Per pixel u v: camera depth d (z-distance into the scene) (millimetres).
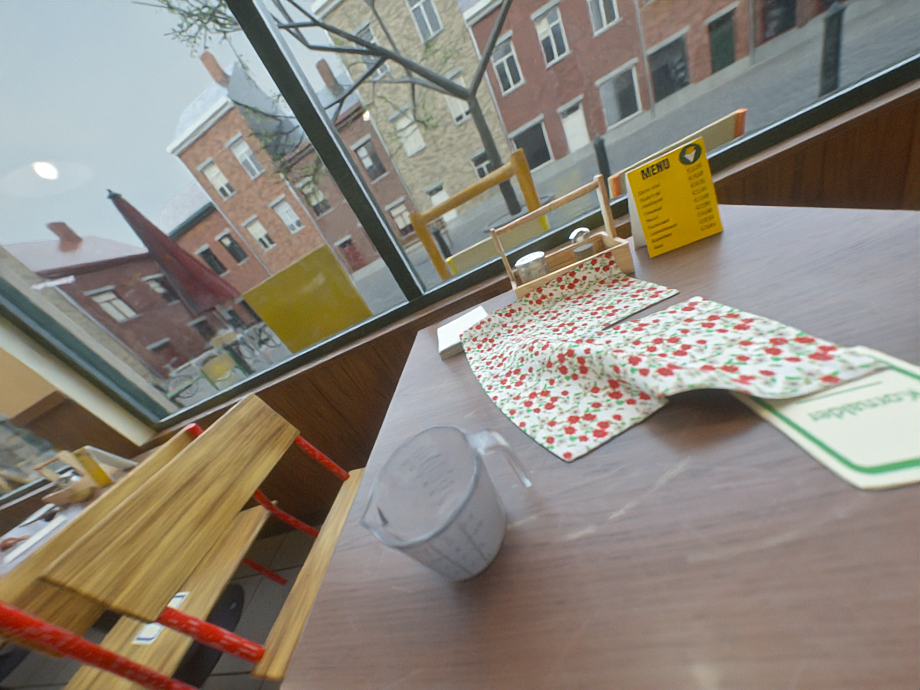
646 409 244
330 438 1042
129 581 419
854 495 150
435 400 420
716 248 405
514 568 195
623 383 266
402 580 224
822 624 123
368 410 960
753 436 193
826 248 306
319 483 1182
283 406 980
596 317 398
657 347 297
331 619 224
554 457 251
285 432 712
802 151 547
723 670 125
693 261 405
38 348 1010
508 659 160
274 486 1216
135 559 433
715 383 203
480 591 193
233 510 556
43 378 998
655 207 450
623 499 199
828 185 570
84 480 954
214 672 980
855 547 136
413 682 170
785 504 159
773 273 312
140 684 519
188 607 674
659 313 341
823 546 141
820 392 195
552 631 161
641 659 138
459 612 189
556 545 194
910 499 140
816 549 141
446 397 413
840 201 582
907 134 524
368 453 1068
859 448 162
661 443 218
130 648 652
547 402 306
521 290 502
